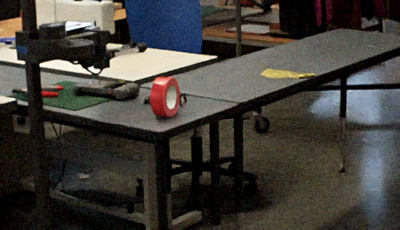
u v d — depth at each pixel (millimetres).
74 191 4267
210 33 7501
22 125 5853
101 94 3361
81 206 4391
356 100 6237
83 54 2859
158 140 2998
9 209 4369
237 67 3824
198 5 4704
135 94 3411
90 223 4172
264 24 7865
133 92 3353
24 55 2908
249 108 3399
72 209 4353
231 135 5501
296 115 5902
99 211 4320
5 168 4509
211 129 3228
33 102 2955
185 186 4634
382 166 4845
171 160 4744
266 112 5997
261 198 4433
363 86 5962
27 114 3405
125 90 3321
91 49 2882
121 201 4153
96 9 3972
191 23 4694
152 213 3884
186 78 3649
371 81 6777
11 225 4165
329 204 4323
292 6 5771
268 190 4541
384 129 5528
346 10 5796
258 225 4096
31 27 2898
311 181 4651
